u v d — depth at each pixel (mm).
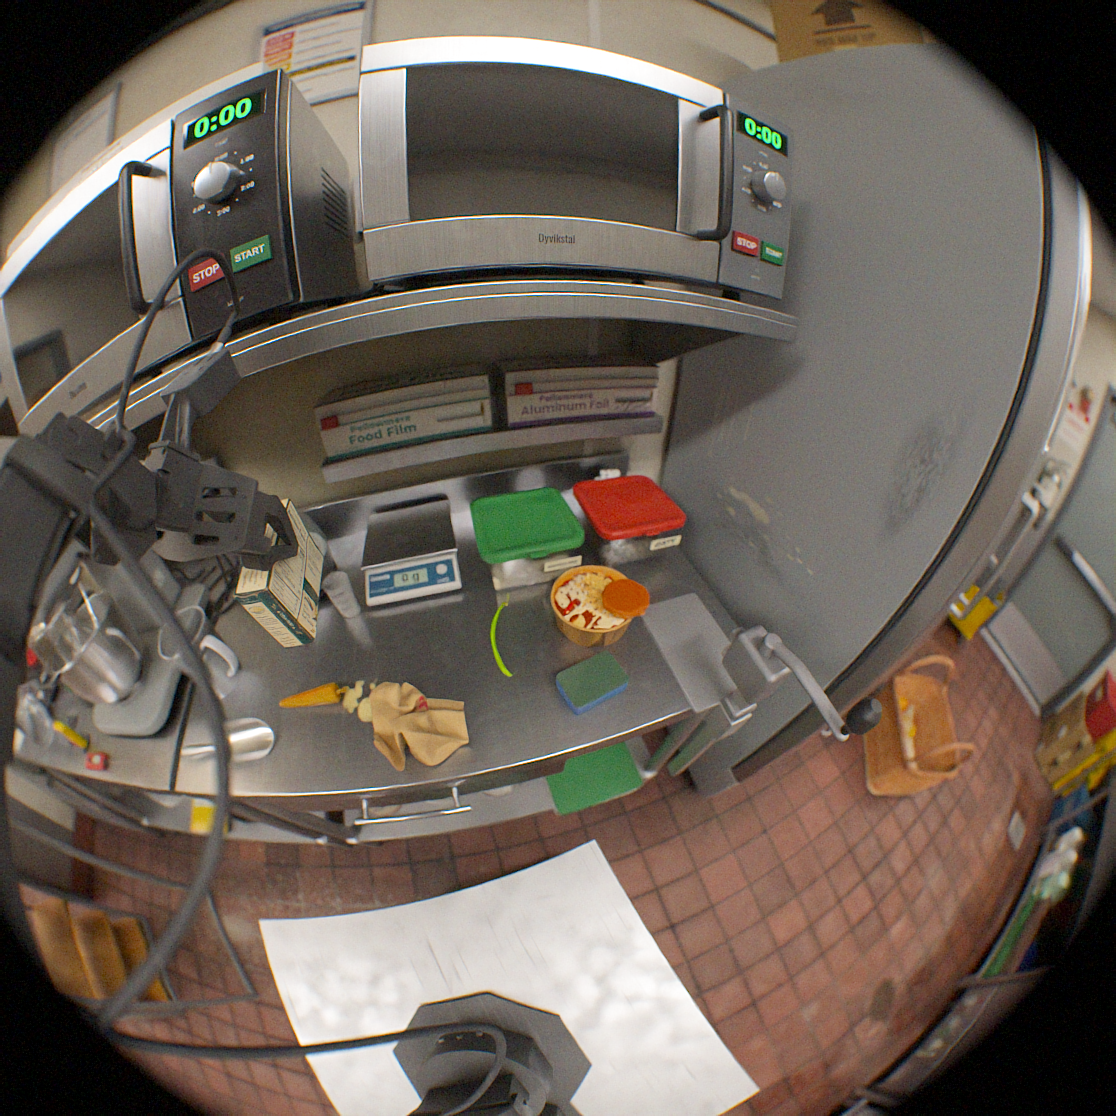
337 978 185
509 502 738
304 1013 128
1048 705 697
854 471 419
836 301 343
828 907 652
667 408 881
